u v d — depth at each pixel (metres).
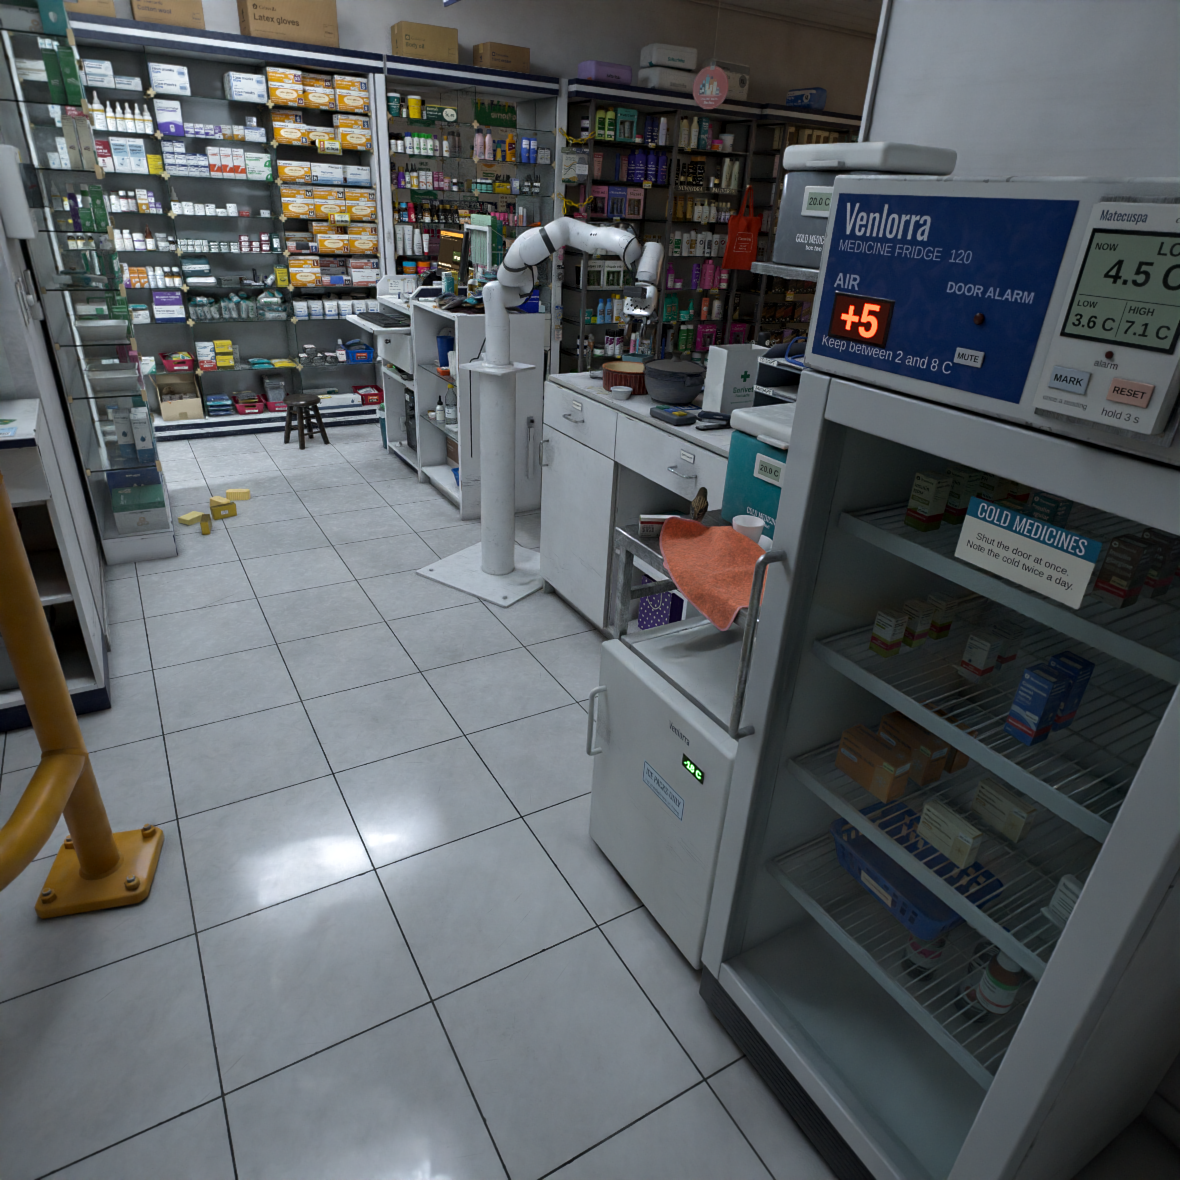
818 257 1.477
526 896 1.900
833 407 1.029
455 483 4.260
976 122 1.425
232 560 3.493
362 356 5.442
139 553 3.426
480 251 4.335
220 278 4.942
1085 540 0.795
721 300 7.099
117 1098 1.439
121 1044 1.529
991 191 0.799
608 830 1.941
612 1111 1.462
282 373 5.482
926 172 1.381
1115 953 0.838
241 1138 1.390
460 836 2.066
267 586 3.286
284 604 3.153
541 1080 1.507
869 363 0.967
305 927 1.790
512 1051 1.555
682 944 1.726
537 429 4.046
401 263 5.414
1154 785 0.771
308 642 2.901
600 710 1.854
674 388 2.530
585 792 2.243
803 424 1.080
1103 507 0.763
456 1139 1.406
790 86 6.567
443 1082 1.494
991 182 0.797
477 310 3.690
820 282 1.009
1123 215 0.679
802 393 1.071
